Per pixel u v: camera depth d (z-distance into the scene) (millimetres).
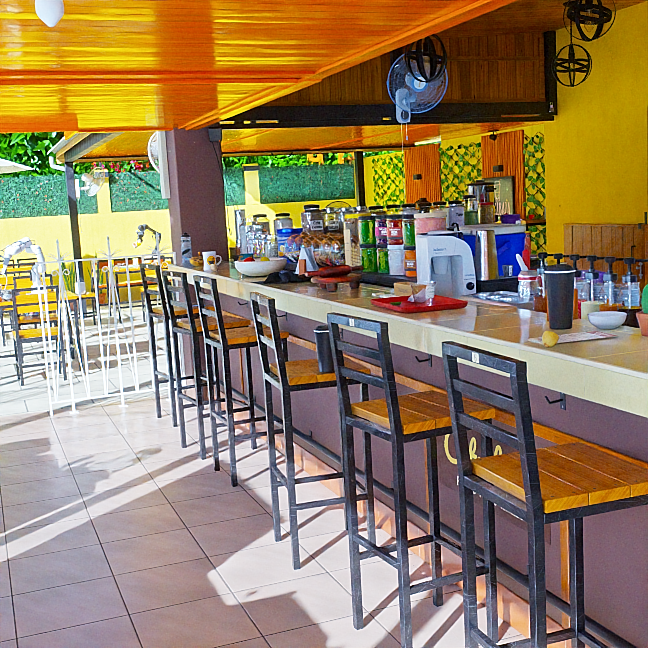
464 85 7554
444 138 13190
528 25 7265
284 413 3618
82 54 3381
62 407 7083
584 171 7580
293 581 3600
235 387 6323
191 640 3159
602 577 2629
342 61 3849
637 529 2462
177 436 5984
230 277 5216
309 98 7077
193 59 3641
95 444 5898
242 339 4771
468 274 3843
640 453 2418
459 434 2320
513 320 2883
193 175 6784
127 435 6086
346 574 3639
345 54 3733
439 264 3874
